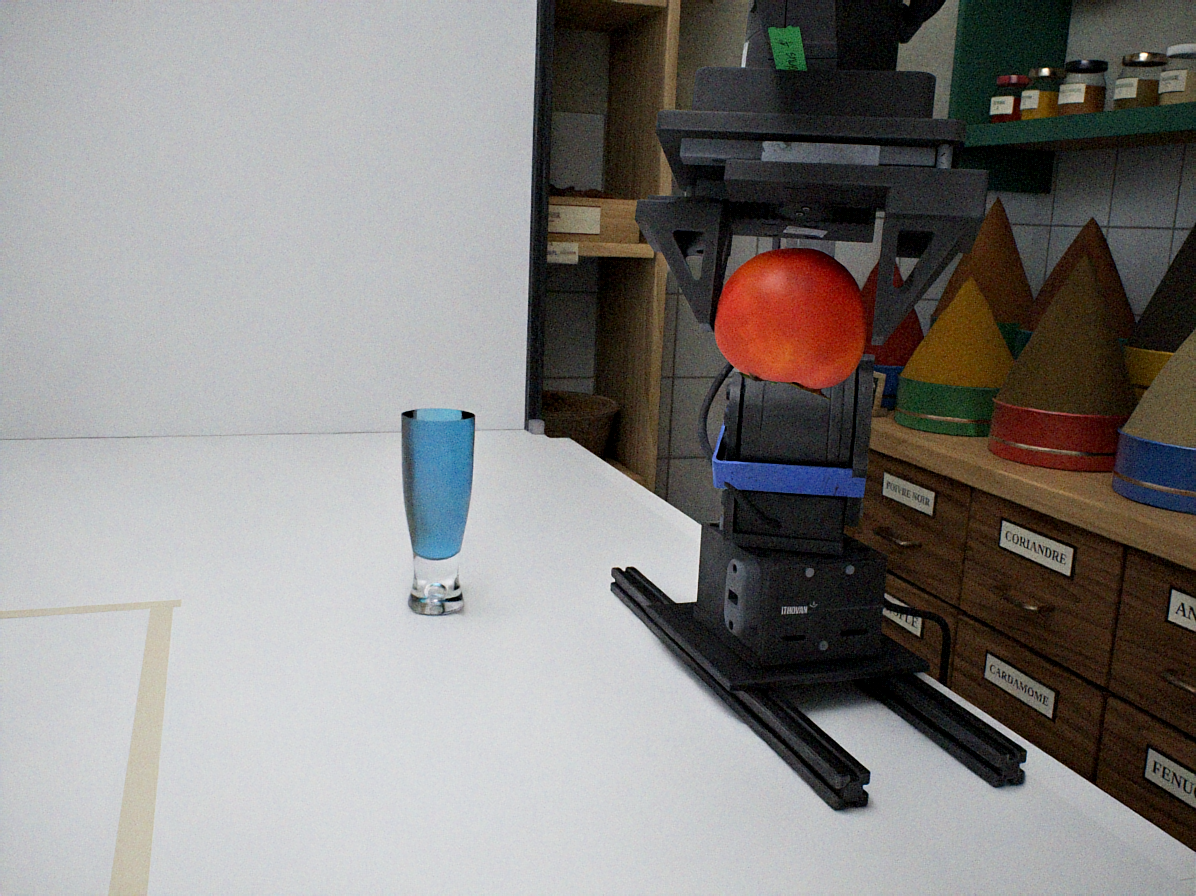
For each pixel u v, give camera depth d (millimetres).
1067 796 600
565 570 940
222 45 1344
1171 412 1256
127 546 954
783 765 614
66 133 1309
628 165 1791
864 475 637
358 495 1158
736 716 673
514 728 645
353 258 1441
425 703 673
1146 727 1235
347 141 1411
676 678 726
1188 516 1229
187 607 816
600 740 635
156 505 1087
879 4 398
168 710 649
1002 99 1987
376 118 1416
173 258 1373
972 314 1680
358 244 1439
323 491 1169
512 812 554
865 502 1773
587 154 1893
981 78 2057
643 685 713
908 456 1623
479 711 665
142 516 1047
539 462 1352
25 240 1318
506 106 1465
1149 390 1314
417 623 804
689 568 960
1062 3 2079
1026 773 617
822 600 684
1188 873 531
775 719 626
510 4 1441
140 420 1397
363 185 1427
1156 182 1909
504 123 1468
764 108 391
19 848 505
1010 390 1501
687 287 413
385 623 801
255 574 896
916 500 1636
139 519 1037
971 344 1667
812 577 678
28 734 613
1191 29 1837
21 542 953
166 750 602
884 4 400
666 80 1637
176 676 696
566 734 640
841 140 385
